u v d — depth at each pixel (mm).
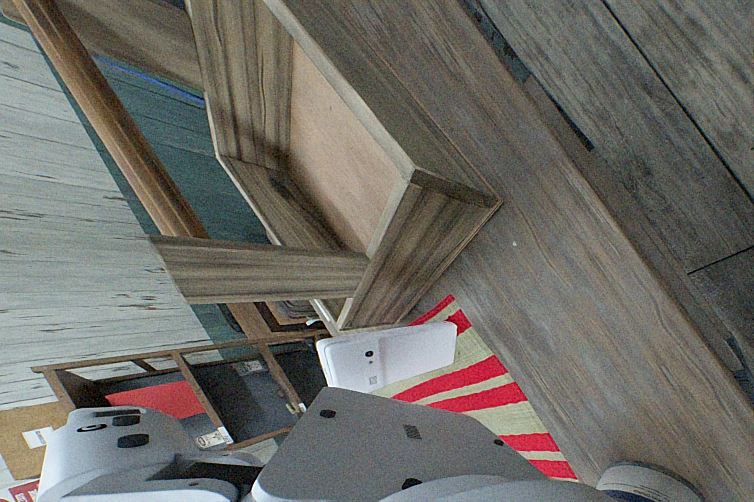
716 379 174
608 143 796
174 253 144
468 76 198
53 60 185
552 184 190
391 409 103
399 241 213
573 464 290
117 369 1503
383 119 161
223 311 1907
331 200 378
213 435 1451
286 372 2007
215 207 1793
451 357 342
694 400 187
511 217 221
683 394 191
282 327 1997
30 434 1062
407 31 214
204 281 172
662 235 801
